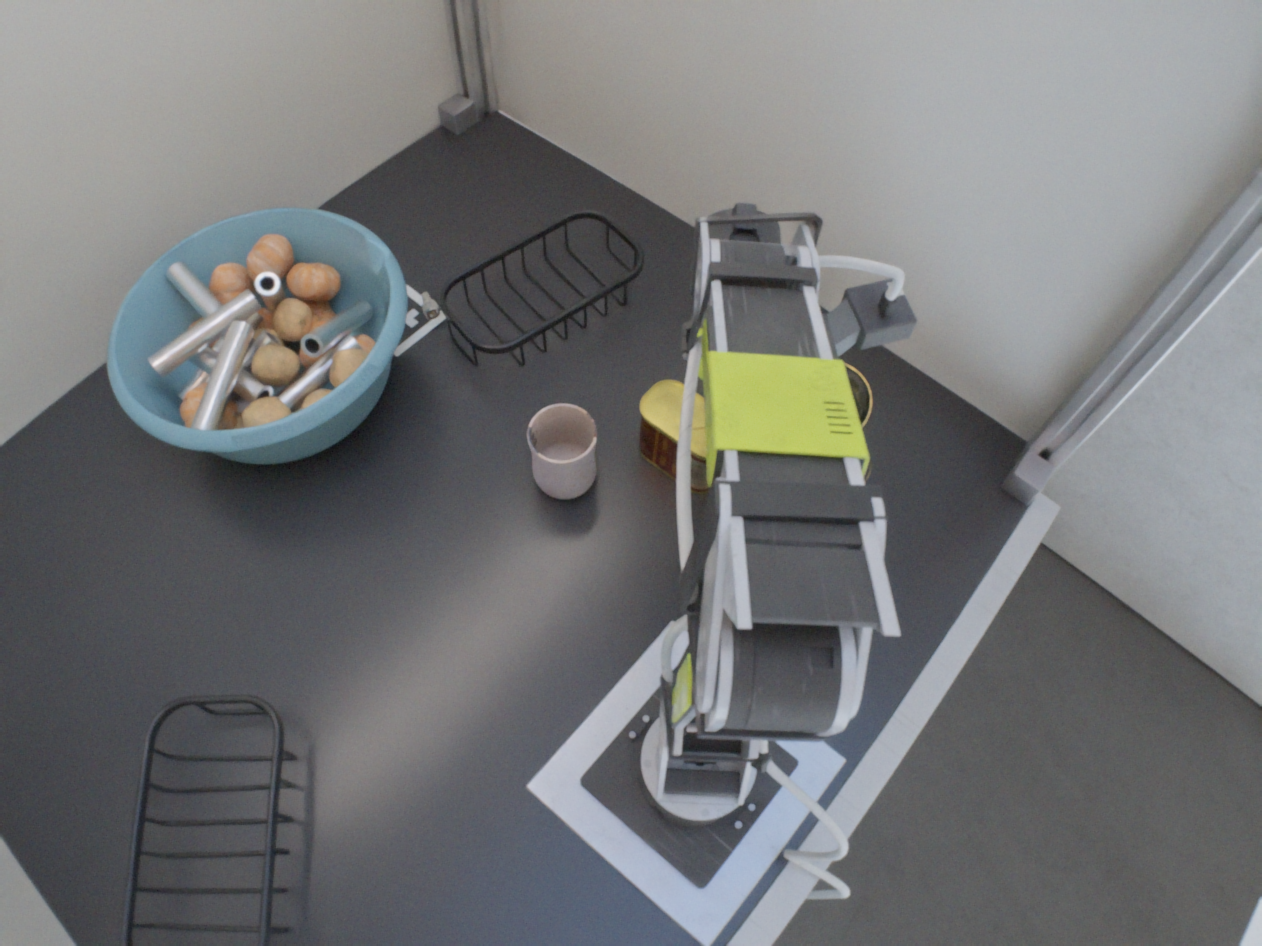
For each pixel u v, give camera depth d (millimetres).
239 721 731
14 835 668
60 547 807
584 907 666
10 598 778
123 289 884
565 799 700
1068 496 1504
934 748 1453
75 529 817
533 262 1007
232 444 725
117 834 676
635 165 1037
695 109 898
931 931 1302
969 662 1533
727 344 418
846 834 702
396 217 1041
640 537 833
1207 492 1262
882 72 708
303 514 834
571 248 1020
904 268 856
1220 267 576
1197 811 1395
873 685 765
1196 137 556
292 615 782
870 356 952
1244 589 1332
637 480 864
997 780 1426
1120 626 1573
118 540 813
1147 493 1358
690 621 396
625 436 889
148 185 830
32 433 873
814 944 1292
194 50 775
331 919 654
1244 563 1296
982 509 858
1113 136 603
